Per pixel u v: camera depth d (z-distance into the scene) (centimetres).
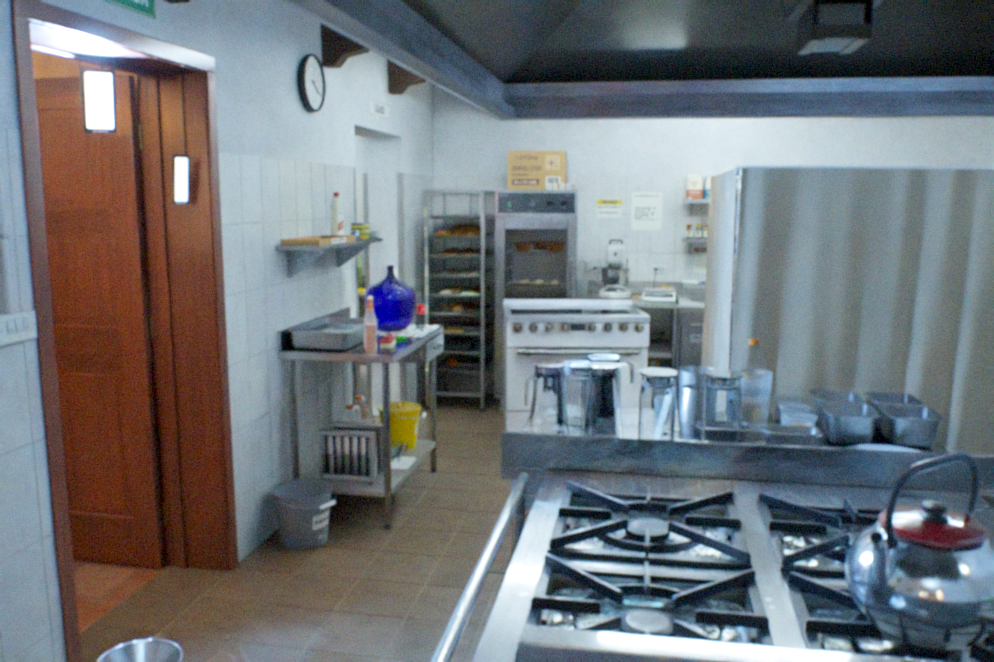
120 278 352.4
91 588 353.1
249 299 382.1
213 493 365.9
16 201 237.4
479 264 703.1
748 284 298.9
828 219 290.5
